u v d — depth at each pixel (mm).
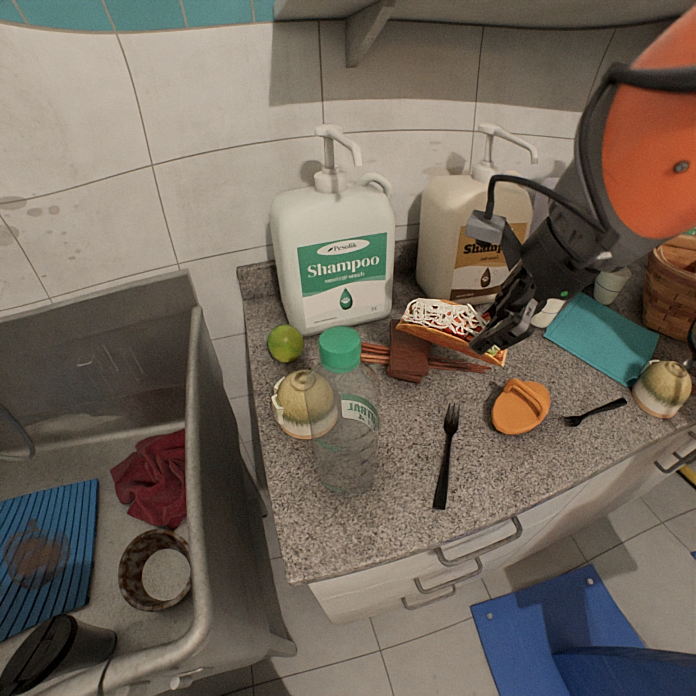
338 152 615
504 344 368
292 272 556
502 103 607
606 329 632
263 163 594
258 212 651
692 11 180
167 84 459
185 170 561
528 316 330
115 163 511
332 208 514
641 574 1005
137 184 548
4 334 606
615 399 509
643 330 626
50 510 698
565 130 670
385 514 410
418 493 428
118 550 655
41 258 564
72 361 711
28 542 645
